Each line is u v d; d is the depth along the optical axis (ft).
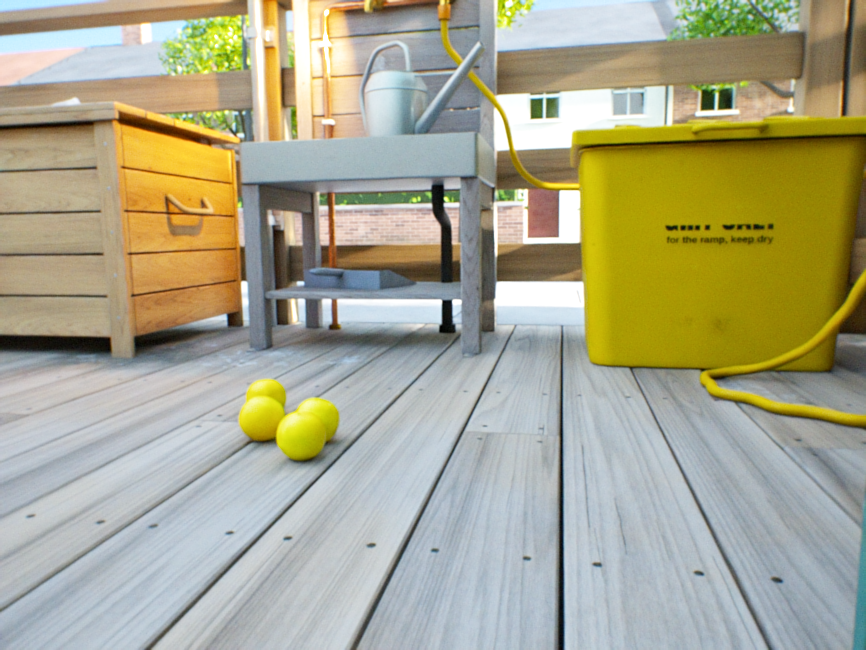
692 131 4.094
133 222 5.178
